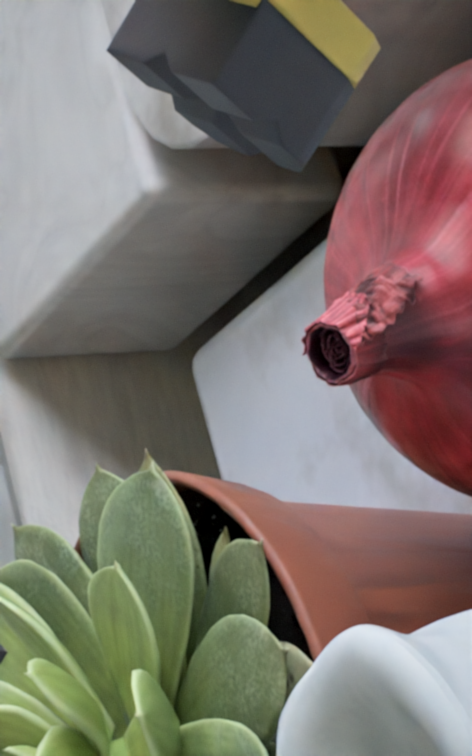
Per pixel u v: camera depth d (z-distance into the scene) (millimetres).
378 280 287
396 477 417
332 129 433
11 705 345
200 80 172
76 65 466
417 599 331
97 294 491
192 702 326
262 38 172
